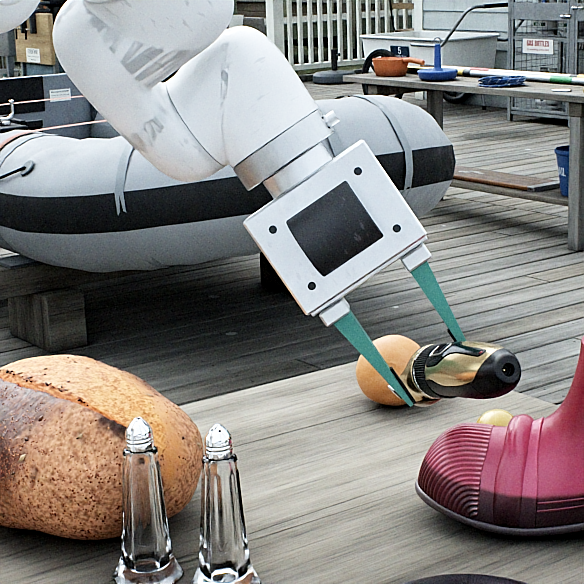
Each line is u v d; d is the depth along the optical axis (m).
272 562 0.976
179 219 3.904
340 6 13.738
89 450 0.980
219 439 0.907
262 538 1.016
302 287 0.983
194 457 1.021
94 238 4.059
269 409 1.301
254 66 0.959
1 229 4.406
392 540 1.005
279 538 1.015
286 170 0.979
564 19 9.485
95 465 0.974
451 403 1.300
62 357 1.089
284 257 0.981
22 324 4.720
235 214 3.874
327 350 4.507
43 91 5.914
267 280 5.388
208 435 0.910
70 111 6.013
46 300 4.528
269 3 13.244
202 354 4.500
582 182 5.736
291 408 1.302
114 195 3.967
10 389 1.036
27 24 9.122
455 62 10.456
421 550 0.987
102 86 0.921
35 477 0.977
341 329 1.006
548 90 5.860
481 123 10.018
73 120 6.030
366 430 1.236
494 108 10.895
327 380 1.382
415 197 4.148
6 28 0.810
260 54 0.963
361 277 0.981
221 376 4.270
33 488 0.977
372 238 0.966
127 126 0.948
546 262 5.625
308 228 0.959
